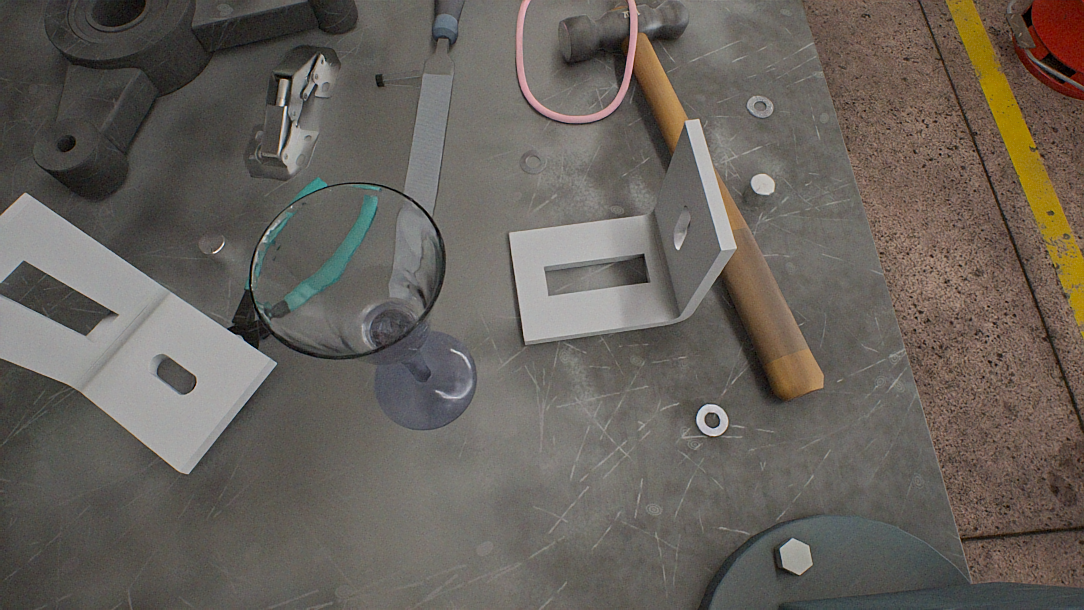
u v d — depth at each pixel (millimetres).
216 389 368
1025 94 1619
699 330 407
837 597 328
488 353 399
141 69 440
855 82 1621
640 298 406
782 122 469
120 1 461
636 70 461
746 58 491
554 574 352
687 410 388
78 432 376
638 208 439
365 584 349
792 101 476
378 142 456
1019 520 1229
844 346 405
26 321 336
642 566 355
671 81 481
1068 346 1365
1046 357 1355
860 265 427
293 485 367
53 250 332
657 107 447
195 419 361
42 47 483
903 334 1369
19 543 352
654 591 350
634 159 454
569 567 354
